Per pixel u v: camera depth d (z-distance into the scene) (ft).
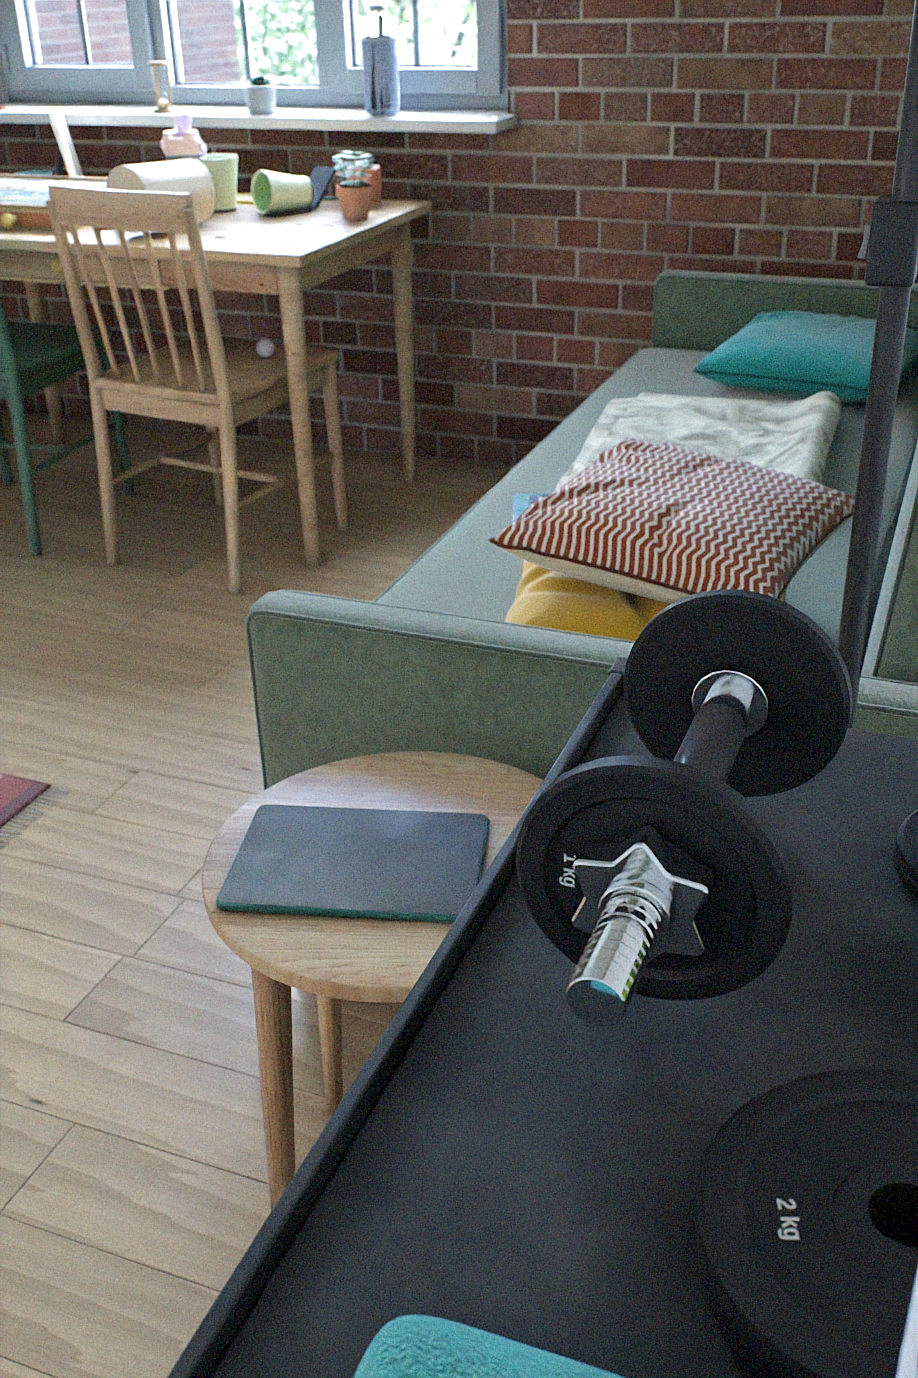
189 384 9.948
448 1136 1.851
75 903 6.944
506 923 2.253
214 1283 4.935
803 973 2.127
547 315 11.859
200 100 12.402
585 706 5.014
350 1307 1.621
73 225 9.458
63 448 11.306
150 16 12.214
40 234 10.277
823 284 10.303
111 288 9.616
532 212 11.497
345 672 5.358
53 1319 4.819
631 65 10.677
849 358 9.103
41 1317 4.828
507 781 4.827
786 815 2.513
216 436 11.600
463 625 5.202
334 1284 1.649
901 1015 2.039
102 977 6.434
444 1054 1.989
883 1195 1.633
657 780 1.843
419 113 11.395
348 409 13.015
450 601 6.641
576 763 2.685
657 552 5.500
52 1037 6.083
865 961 2.149
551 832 1.951
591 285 11.593
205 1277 4.958
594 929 1.821
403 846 4.438
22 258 10.409
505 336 12.091
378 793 4.777
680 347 10.892
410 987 3.882
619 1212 1.734
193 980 6.400
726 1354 1.556
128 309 13.419
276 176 10.614
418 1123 1.873
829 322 9.713
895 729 4.603
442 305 12.181
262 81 11.497
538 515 5.761
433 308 12.225
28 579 10.603
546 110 11.073
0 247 10.217
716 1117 1.870
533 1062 1.971
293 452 13.163
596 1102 1.900
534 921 2.256
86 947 6.632
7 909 6.913
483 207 11.635
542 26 10.790
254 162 12.223
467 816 4.584
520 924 2.250
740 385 9.420
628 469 6.027
